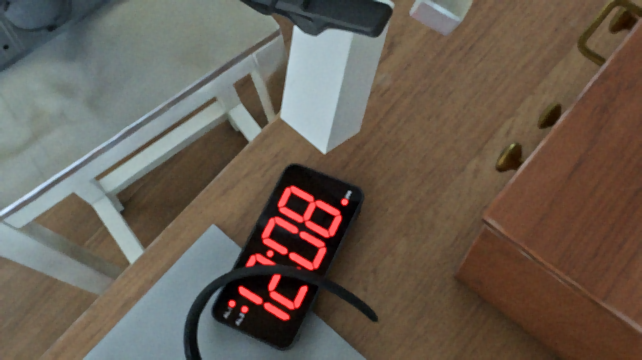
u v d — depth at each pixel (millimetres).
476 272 572
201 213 678
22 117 720
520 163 557
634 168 450
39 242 786
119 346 642
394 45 716
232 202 679
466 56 706
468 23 717
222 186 684
